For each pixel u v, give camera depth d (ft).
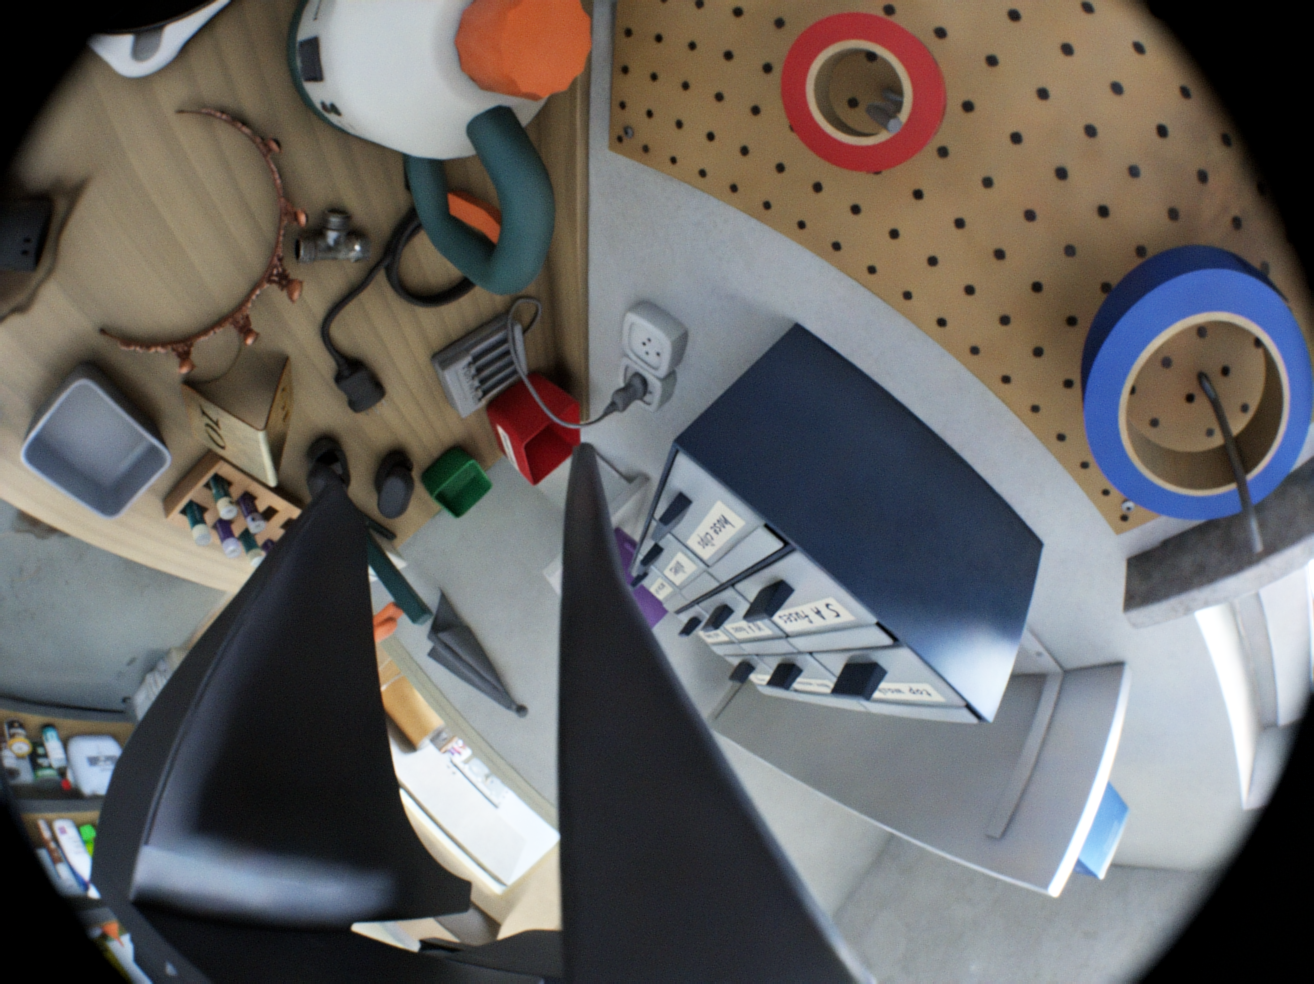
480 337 1.262
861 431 0.770
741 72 0.483
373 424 1.182
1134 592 0.464
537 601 4.083
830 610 0.708
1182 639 0.432
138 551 0.621
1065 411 0.483
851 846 3.189
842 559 0.650
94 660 1.990
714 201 0.798
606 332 1.487
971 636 0.608
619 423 1.960
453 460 1.577
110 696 2.265
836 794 1.391
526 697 3.673
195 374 0.592
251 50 0.262
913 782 1.091
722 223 0.830
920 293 0.575
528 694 3.688
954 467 0.765
